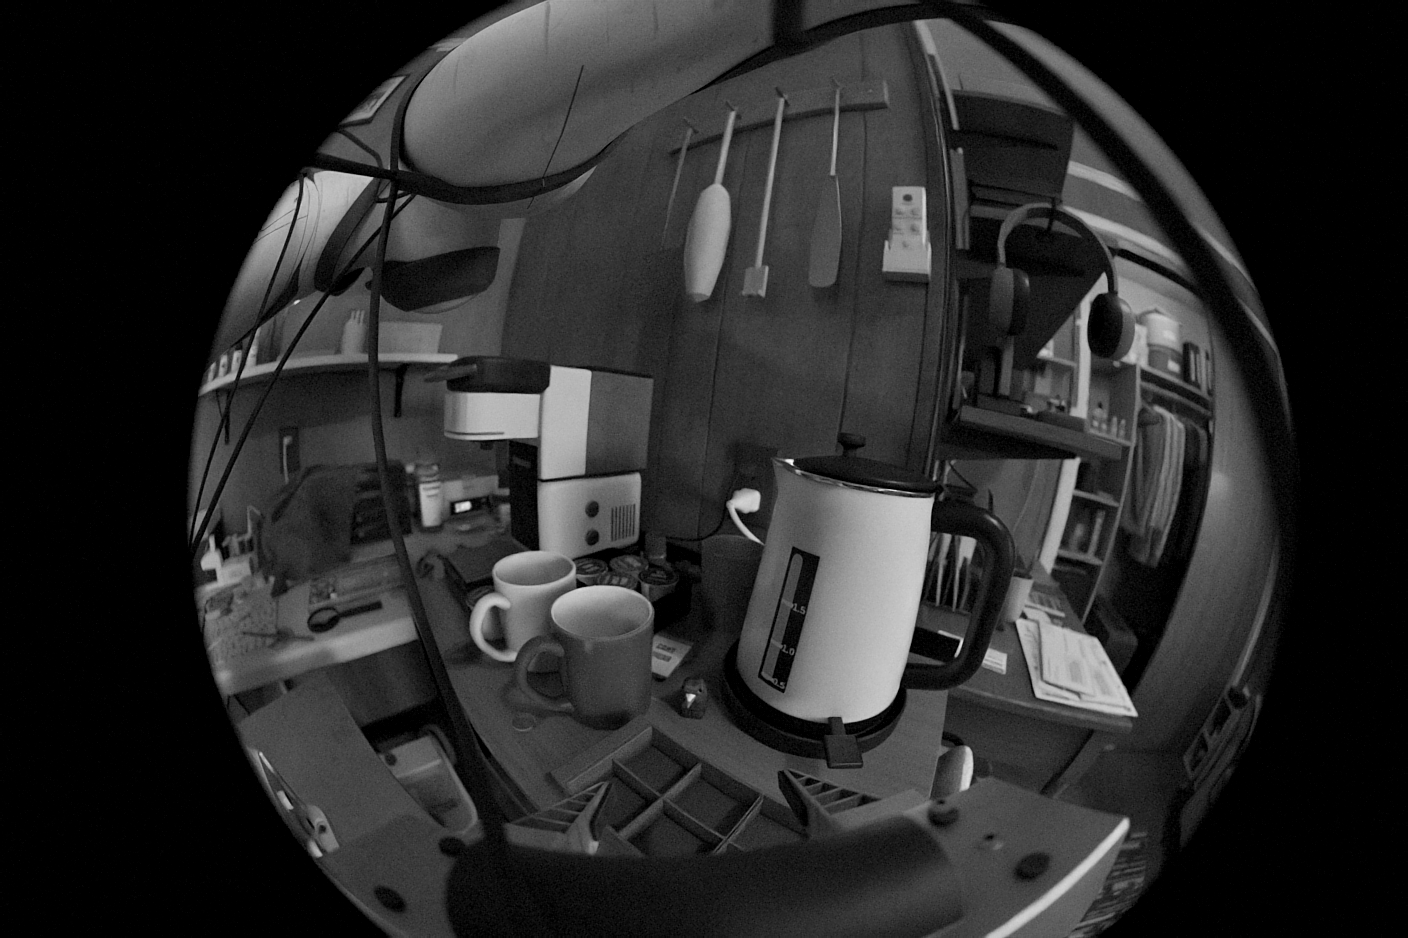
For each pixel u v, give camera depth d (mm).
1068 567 1387
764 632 270
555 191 121
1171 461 863
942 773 268
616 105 64
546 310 746
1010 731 399
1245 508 423
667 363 569
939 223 317
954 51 322
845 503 229
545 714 246
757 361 483
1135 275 972
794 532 252
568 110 59
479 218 166
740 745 254
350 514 468
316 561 354
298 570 312
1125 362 1056
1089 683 367
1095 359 1223
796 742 243
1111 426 1167
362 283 459
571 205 665
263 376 234
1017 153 317
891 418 405
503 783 380
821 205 355
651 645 262
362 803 102
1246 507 418
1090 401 1416
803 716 250
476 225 168
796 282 434
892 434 407
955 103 266
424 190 66
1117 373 1212
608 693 234
